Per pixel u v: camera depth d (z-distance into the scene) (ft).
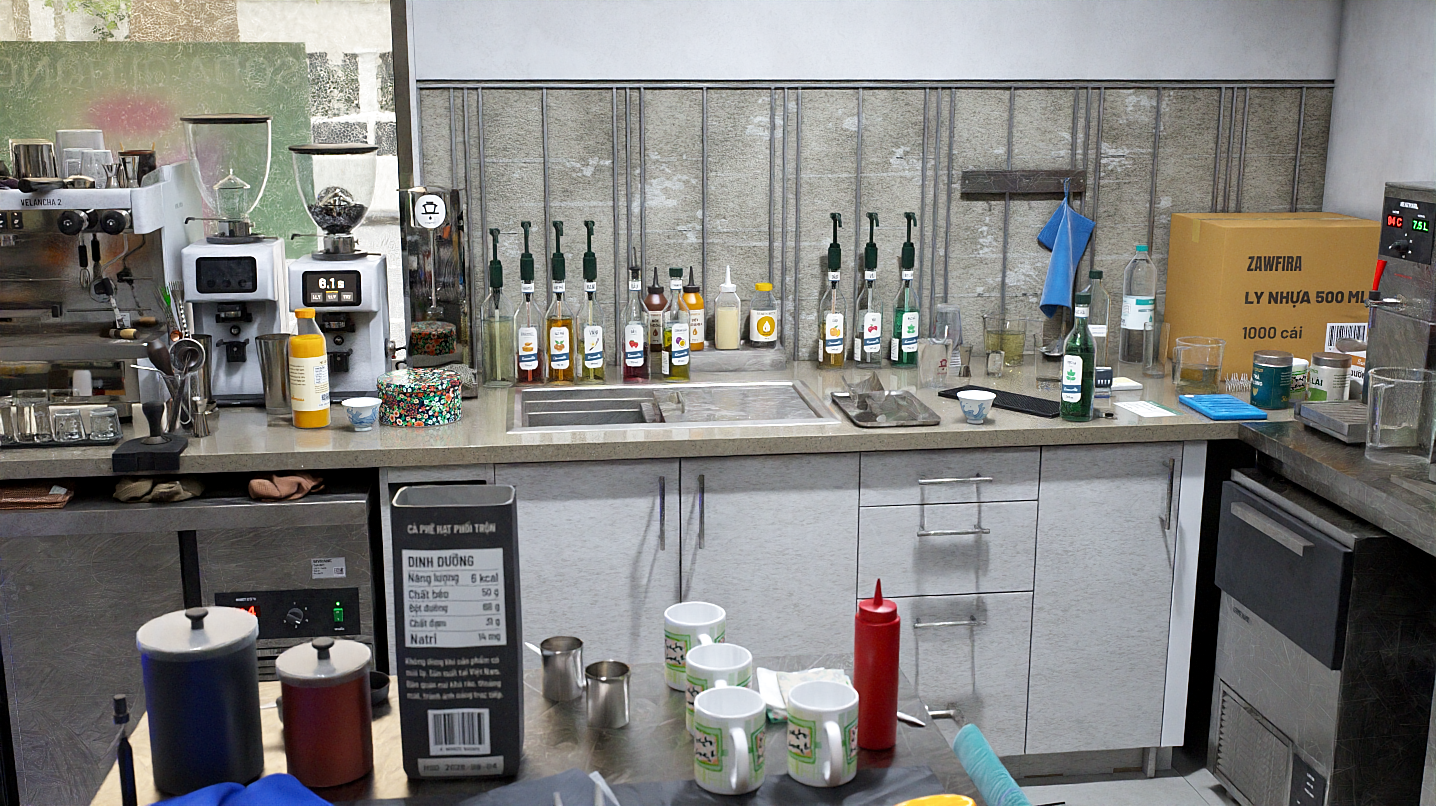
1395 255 10.242
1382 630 9.279
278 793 5.168
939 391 11.606
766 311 12.490
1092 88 12.809
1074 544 10.854
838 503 10.539
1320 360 11.016
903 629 10.827
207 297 10.969
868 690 5.620
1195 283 12.502
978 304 13.116
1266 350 11.280
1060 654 11.042
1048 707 11.129
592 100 12.275
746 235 12.700
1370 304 10.152
